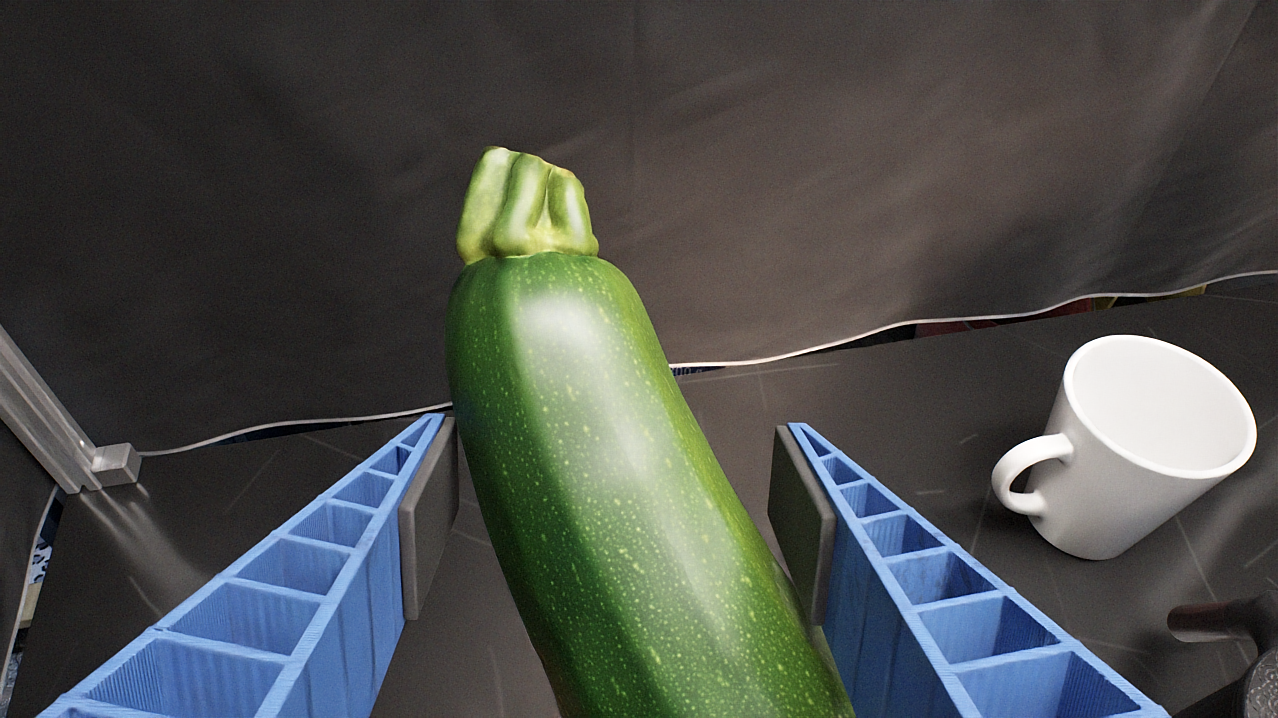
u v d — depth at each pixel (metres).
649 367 0.123
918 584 0.095
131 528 0.460
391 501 0.102
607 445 0.116
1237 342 0.565
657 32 0.375
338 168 0.385
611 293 0.124
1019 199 0.501
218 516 0.466
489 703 0.398
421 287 0.449
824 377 0.541
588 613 0.112
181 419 0.480
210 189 0.383
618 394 0.118
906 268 0.530
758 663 0.110
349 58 0.349
